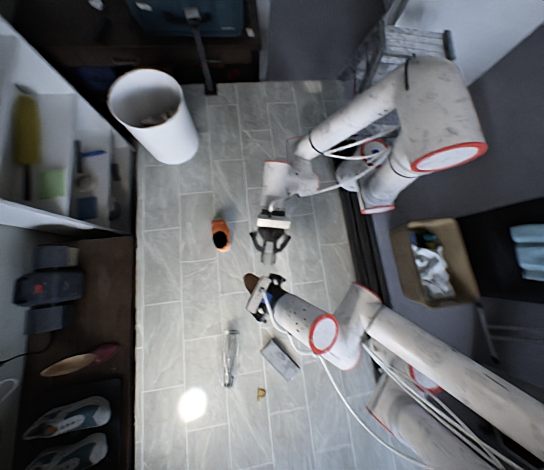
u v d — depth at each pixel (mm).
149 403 793
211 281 905
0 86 811
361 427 837
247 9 1157
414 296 1536
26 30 1053
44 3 1097
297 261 956
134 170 1701
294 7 2227
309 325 452
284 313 522
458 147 381
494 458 414
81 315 1069
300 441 809
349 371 877
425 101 410
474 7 1426
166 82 821
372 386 873
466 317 1681
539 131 2158
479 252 1529
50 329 907
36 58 962
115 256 1143
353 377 873
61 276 962
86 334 1053
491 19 1474
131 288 1116
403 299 1668
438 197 1891
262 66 1859
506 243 1362
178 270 903
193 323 864
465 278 1546
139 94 850
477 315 1692
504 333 1680
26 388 986
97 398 979
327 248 981
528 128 2153
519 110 2195
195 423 793
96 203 1324
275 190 665
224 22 1065
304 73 2055
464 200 1908
